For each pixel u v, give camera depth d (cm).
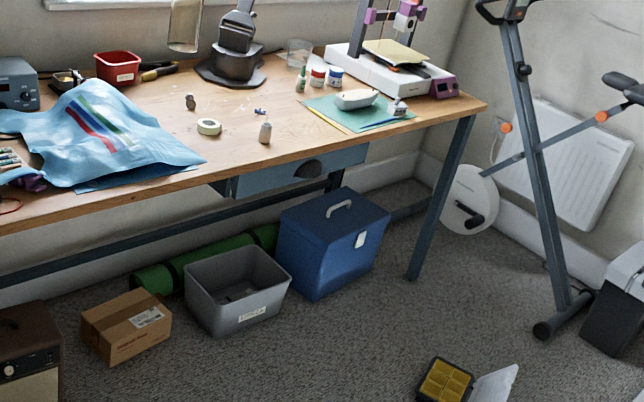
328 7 234.2
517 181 287.7
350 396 200.9
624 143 251.7
